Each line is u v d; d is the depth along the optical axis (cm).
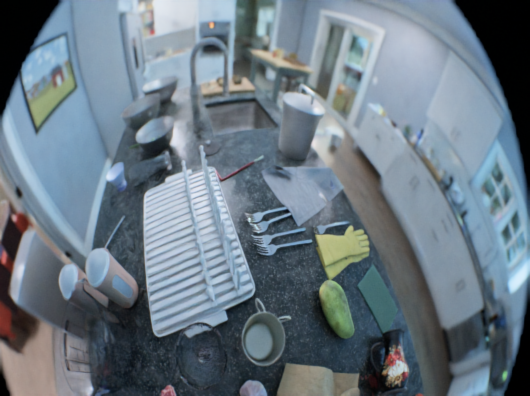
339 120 320.1
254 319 33.8
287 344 36.4
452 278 109.1
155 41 208.8
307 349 36.2
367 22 137.0
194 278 37.5
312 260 46.9
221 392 30.2
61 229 72.3
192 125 72.7
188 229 43.0
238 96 94.2
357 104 253.1
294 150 63.2
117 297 28.3
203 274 31.7
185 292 35.8
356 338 37.9
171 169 57.2
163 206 48.3
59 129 56.7
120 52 88.6
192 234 45.2
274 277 43.5
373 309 41.4
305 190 58.8
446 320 115.6
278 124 79.9
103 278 23.1
